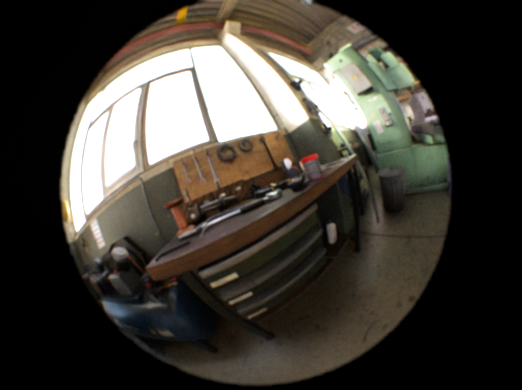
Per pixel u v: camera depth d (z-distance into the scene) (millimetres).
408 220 374
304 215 337
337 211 968
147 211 607
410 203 456
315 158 401
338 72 817
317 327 254
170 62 659
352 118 1819
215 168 835
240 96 1098
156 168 662
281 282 315
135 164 604
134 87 443
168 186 699
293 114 971
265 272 280
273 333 317
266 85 1019
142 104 579
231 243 232
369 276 372
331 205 1020
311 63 2359
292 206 301
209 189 807
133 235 513
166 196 688
